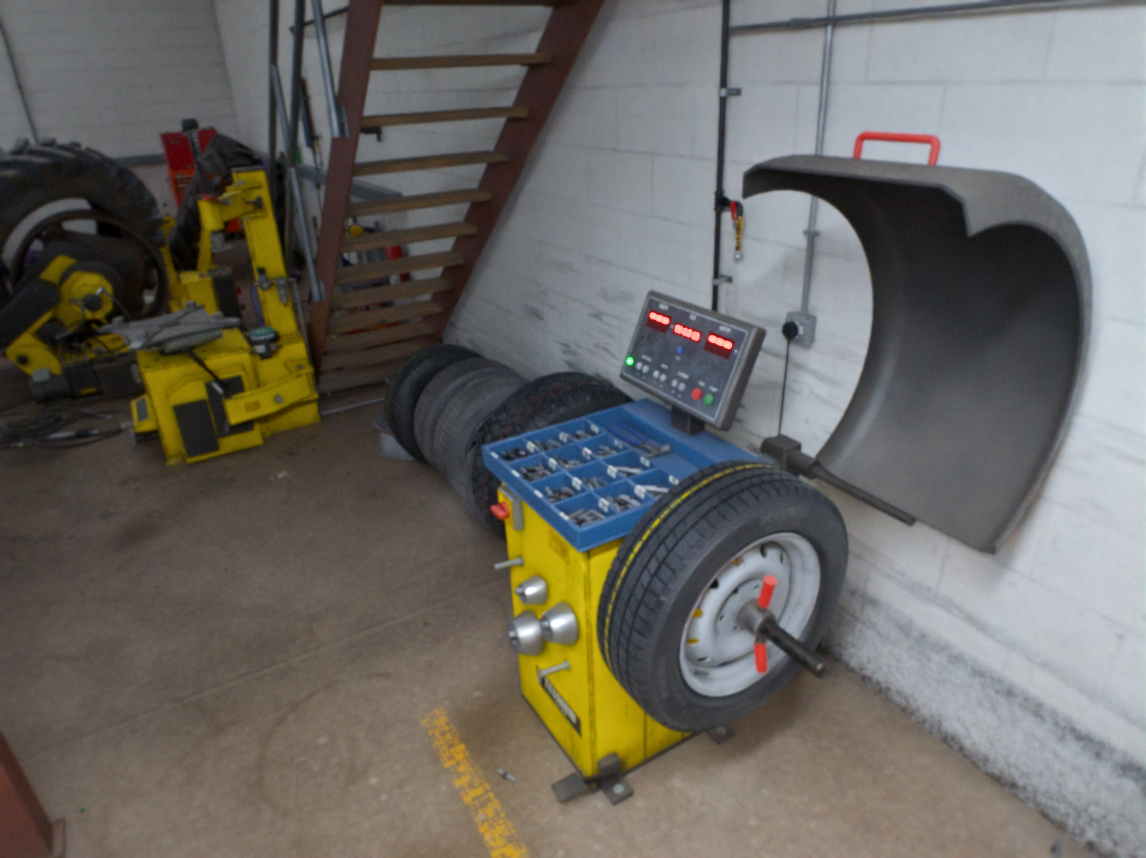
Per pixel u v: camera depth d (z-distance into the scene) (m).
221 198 3.599
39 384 4.745
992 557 1.879
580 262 3.272
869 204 1.648
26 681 2.553
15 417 4.735
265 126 8.712
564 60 2.722
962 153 1.679
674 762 2.159
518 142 3.185
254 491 3.726
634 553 1.523
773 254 2.269
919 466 1.786
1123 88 1.374
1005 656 1.918
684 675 1.567
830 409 2.231
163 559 3.209
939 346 1.767
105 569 3.155
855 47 1.842
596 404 2.790
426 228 3.801
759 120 2.177
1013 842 1.880
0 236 4.840
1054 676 1.810
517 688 2.451
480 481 2.807
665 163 2.598
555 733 2.222
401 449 3.961
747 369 1.785
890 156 1.839
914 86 1.736
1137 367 1.479
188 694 2.476
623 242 2.946
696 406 1.873
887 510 1.803
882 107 1.822
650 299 2.073
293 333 4.330
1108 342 1.515
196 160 3.418
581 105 2.951
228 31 9.285
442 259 4.001
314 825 2.015
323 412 4.551
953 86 1.656
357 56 2.386
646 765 2.154
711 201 2.446
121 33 9.325
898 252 1.734
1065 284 1.436
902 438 1.841
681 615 1.469
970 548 1.929
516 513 1.968
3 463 4.130
